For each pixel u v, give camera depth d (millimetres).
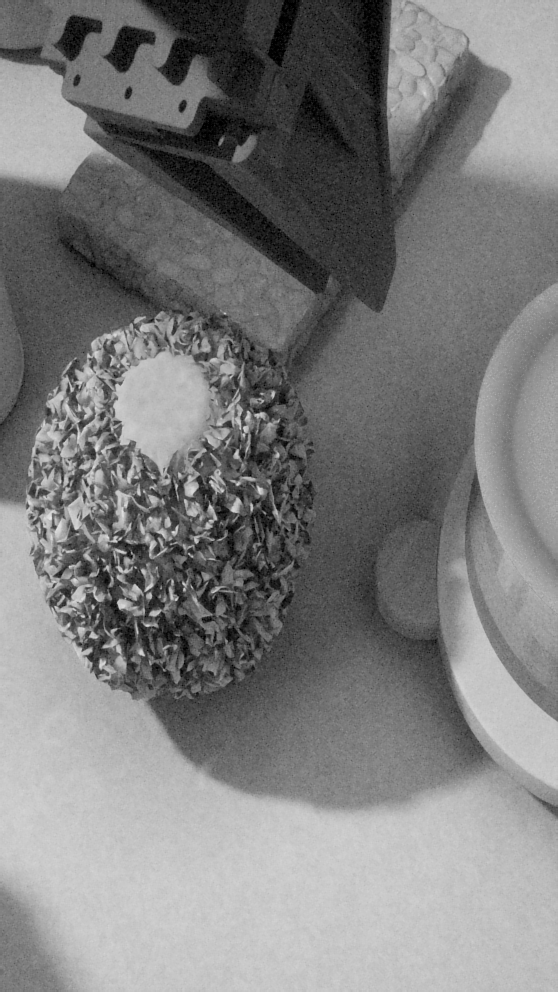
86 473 662
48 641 725
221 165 518
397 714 715
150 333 675
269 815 697
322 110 534
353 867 689
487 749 695
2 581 735
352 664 723
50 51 545
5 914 679
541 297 712
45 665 720
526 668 690
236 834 694
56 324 785
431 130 823
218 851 691
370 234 571
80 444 657
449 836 695
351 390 774
